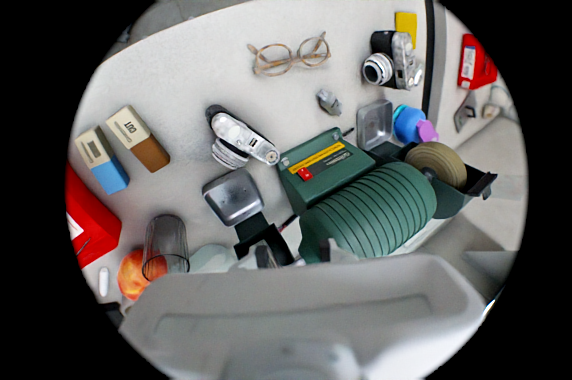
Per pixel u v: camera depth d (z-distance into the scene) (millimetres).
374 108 402
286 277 123
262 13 252
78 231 258
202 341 83
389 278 112
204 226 381
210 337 88
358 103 409
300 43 297
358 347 75
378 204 270
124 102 228
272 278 124
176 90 253
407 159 393
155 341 81
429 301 93
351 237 254
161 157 262
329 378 77
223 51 256
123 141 229
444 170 326
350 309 98
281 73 287
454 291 90
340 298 103
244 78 287
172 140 282
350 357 74
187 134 288
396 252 478
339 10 295
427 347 63
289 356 73
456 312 77
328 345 71
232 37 252
